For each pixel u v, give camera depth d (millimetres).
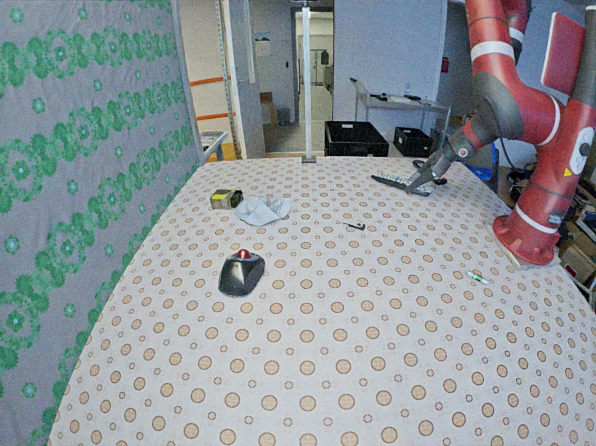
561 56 241
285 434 263
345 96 2523
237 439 254
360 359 348
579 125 279
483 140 511
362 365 340
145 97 540
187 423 264
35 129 234
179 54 667
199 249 556
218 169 914
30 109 214
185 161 824
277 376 331
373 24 1968
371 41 2094
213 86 2438
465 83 3575
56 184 297
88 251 382
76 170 343
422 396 290
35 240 254
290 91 3955
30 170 237
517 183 2268
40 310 250
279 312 423
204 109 2615
